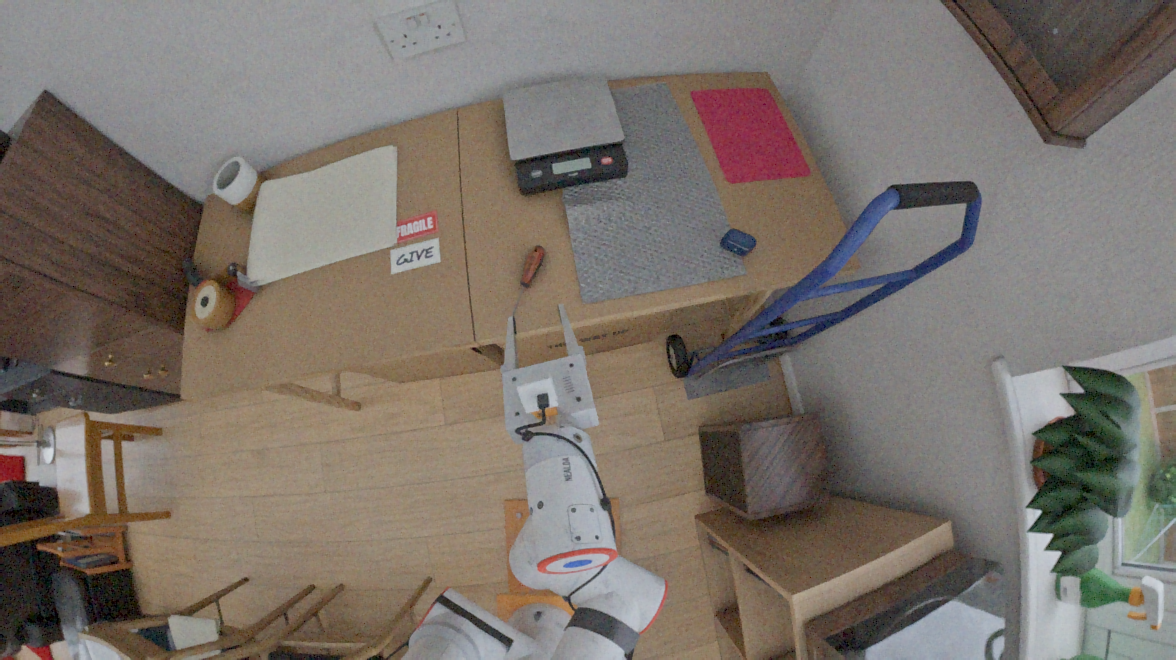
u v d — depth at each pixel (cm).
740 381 138.1
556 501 36.3
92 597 77.3
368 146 78.4
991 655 44.9
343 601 115.7
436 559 122.0
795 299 57.8
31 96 26.5
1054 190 35.5
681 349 126.7
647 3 66.4
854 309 82.7
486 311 68.4
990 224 49.3
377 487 128.1
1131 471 21.8
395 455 131.3
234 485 125.3
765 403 136.7
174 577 110.7
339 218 73.5
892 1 52.9
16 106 25.0
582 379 48.7
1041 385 48.1
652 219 73.0
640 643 114.7
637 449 132.9
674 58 81.8
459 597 56.4
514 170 75.9
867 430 94.2
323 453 130.6
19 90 23.4
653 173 75.7
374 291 69.3
